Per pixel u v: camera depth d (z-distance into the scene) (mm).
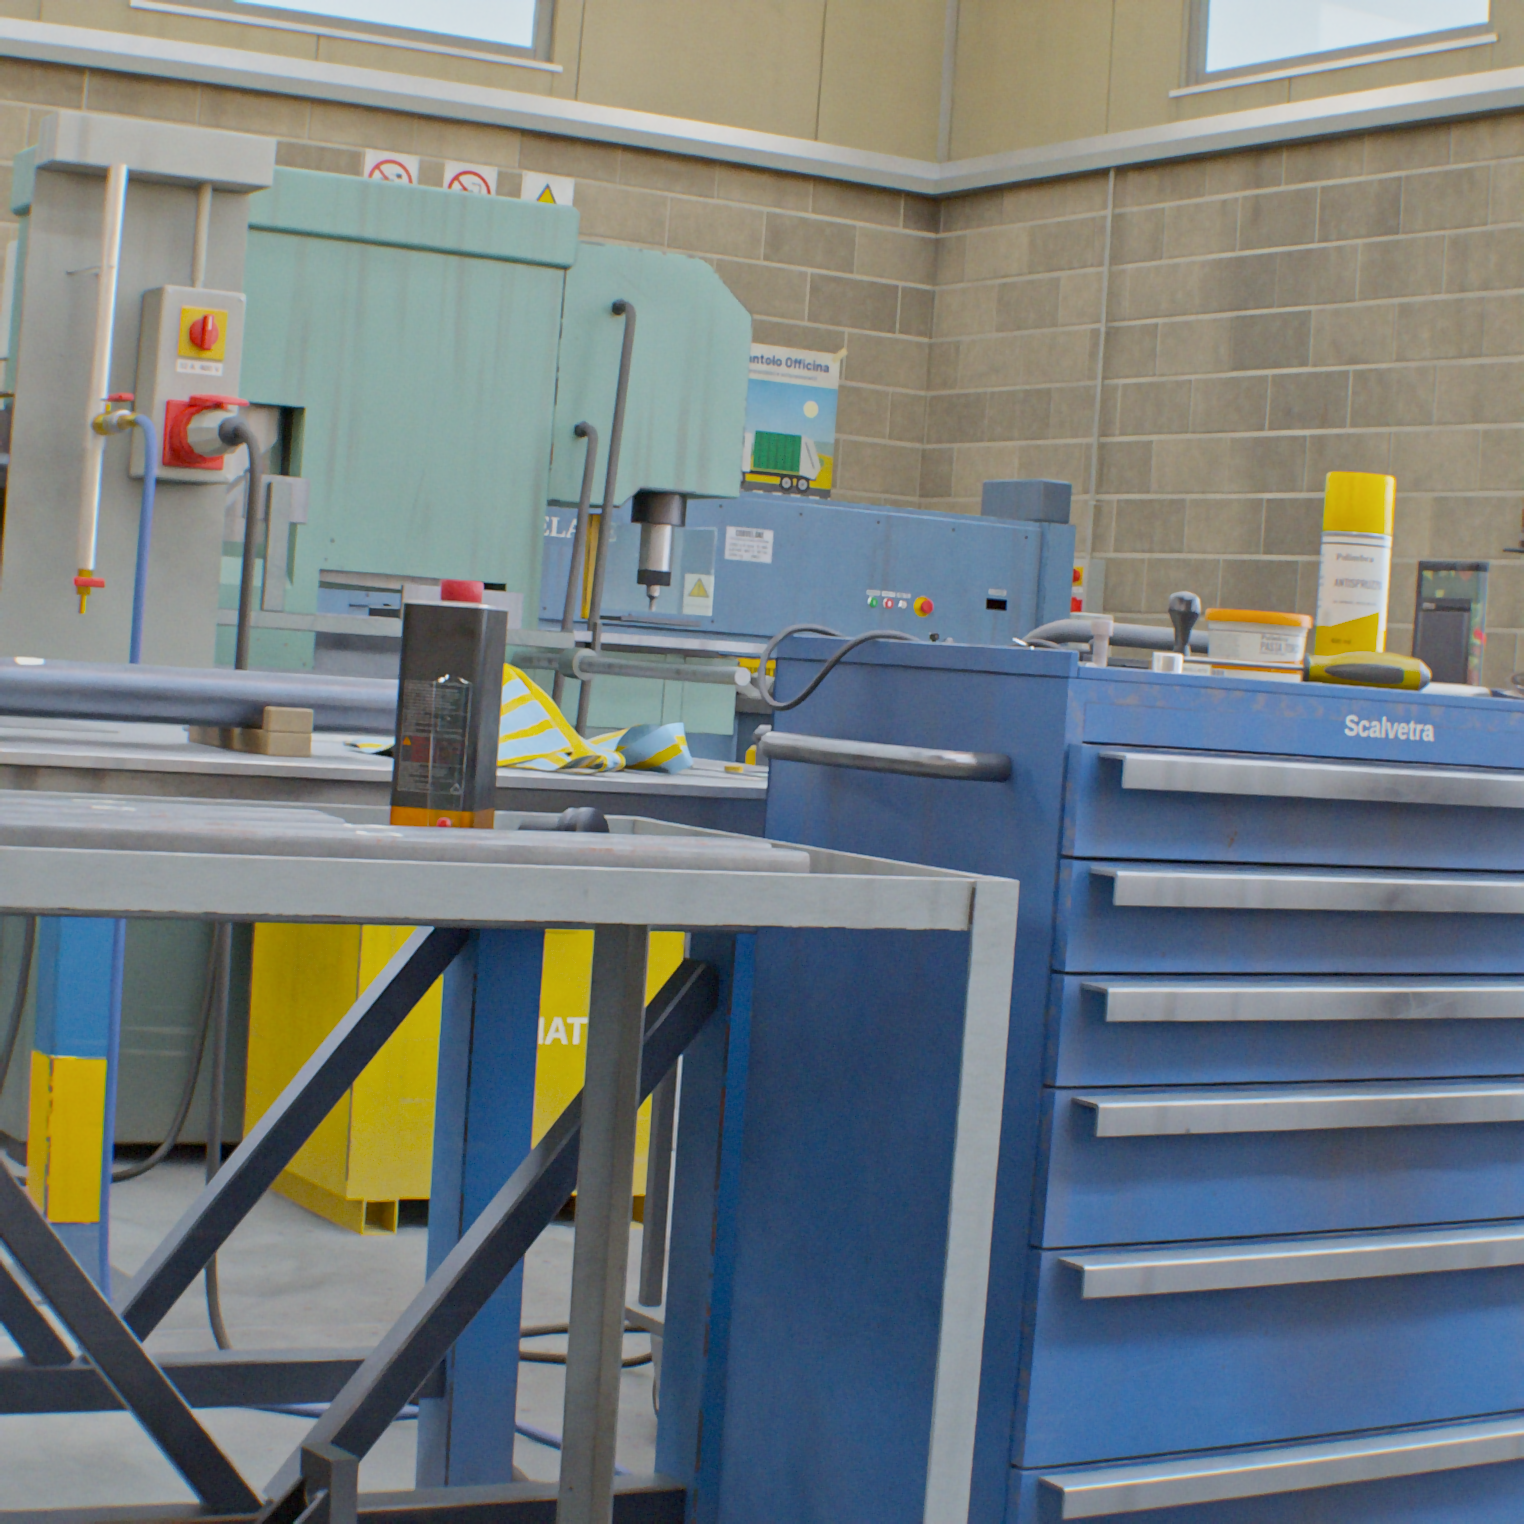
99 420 3928
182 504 4170
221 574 5430
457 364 5621
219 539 4201
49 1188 4128
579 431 5736
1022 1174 2218
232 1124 5279
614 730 5808
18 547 4053
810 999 2486
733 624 8513
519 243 5648
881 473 11368
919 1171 2338
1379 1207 2364
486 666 2277
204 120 9929
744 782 2675
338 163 10187
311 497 5490
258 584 5451
